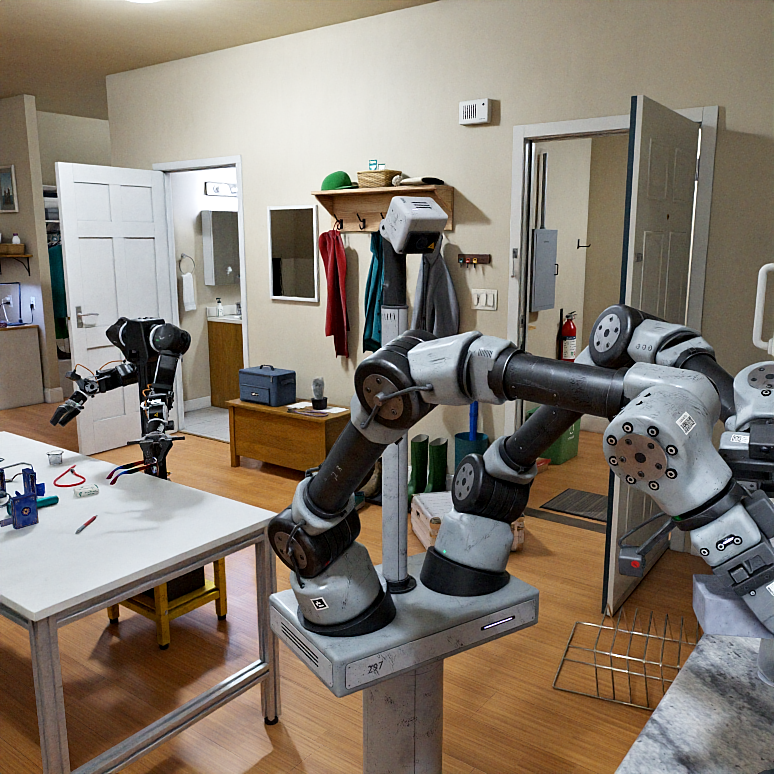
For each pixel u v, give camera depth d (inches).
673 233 125.94
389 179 167.71
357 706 98.45
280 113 191.77
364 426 40.46
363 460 44.37
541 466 196.57
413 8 164.04
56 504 93.71
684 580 134.62
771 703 39.74
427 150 167.52
